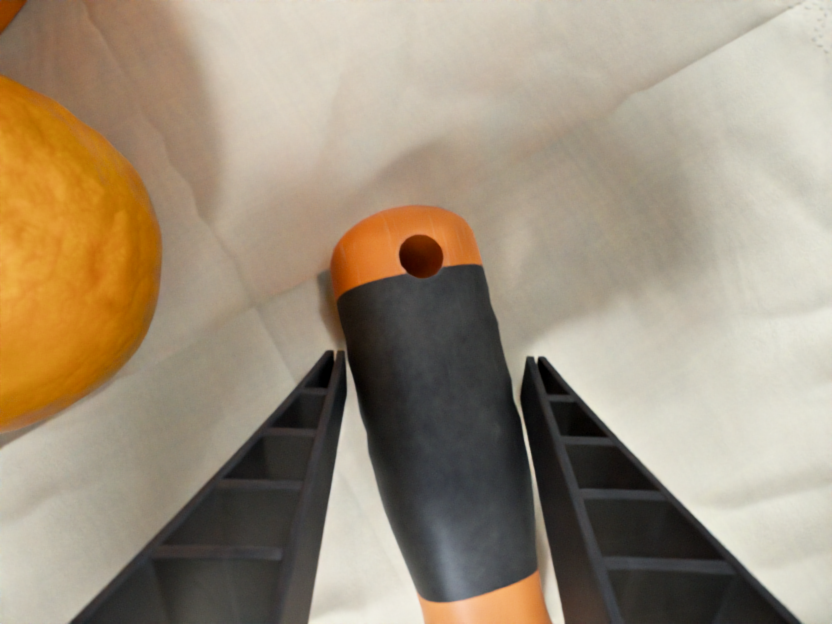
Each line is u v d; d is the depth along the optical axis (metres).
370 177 0.151
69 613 0.127
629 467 0.095
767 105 0.158
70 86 0.153
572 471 0.092
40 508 0.132
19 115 0.094
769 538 0.135
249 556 0.076
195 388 0.138
